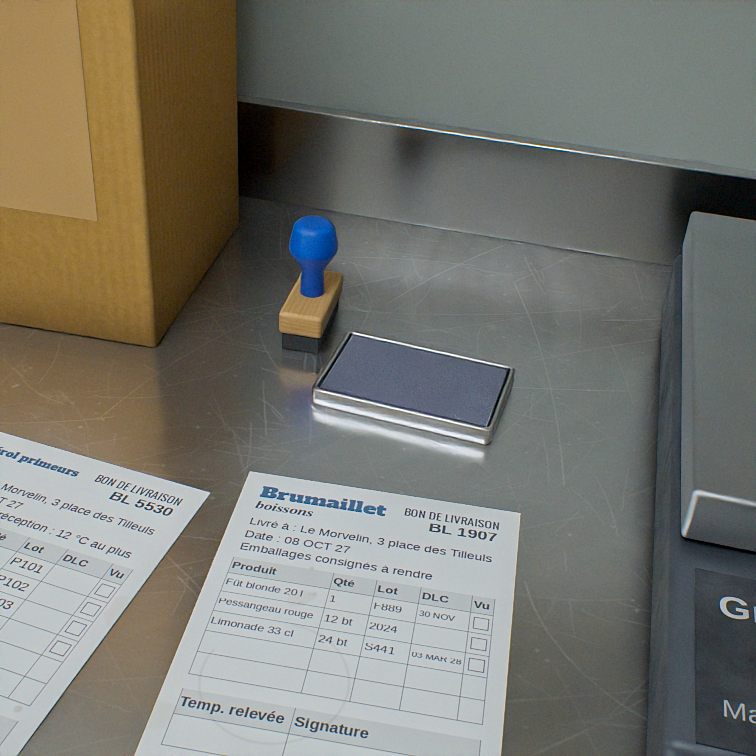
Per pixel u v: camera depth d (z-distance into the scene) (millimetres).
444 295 760
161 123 630
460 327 727
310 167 838
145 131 607
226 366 673
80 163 619
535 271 796
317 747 451
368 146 817
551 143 789
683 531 484
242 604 513
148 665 481
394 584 529
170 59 627
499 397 654
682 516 489
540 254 818
